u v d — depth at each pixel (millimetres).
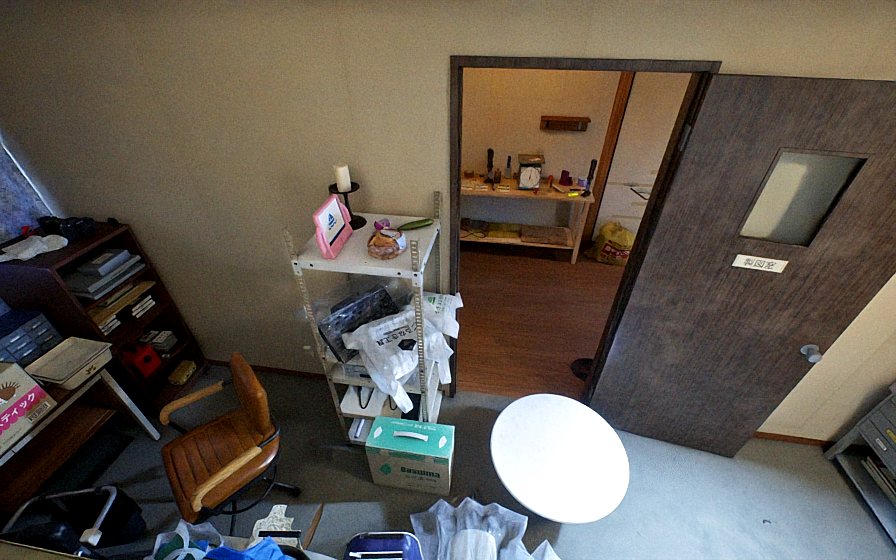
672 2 1238
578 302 3540
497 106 3679
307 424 2508
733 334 1831
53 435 2074
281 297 2355
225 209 2018
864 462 2212
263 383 2777
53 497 1644
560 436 2055
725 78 1283
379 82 1522
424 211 1839
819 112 1263
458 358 2978
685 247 1655
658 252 1703
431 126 1594
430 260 2009
